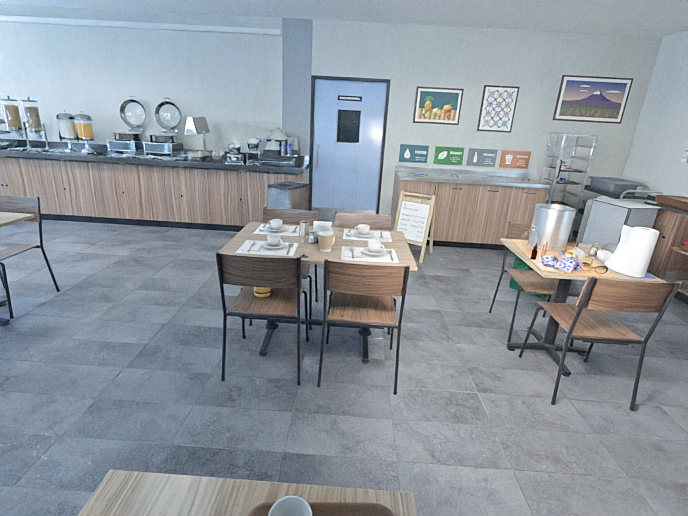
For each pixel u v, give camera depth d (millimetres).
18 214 2756
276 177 4828
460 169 5210
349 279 2004
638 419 2121
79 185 4969
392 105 4984
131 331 2694
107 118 5189
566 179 5098
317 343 2674
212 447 1795
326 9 4248
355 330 2868
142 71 4975
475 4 3795
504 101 4889
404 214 4422
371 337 2786
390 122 5054
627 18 3973
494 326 3038
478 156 5131
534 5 3727
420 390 2257
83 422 1894
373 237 2669
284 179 4832
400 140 5123
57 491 1549
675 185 4293
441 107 4944
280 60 4864
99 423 1894
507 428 2006
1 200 2974
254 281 2044
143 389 2141
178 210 5025
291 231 2697
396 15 4331
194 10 4592
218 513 767
